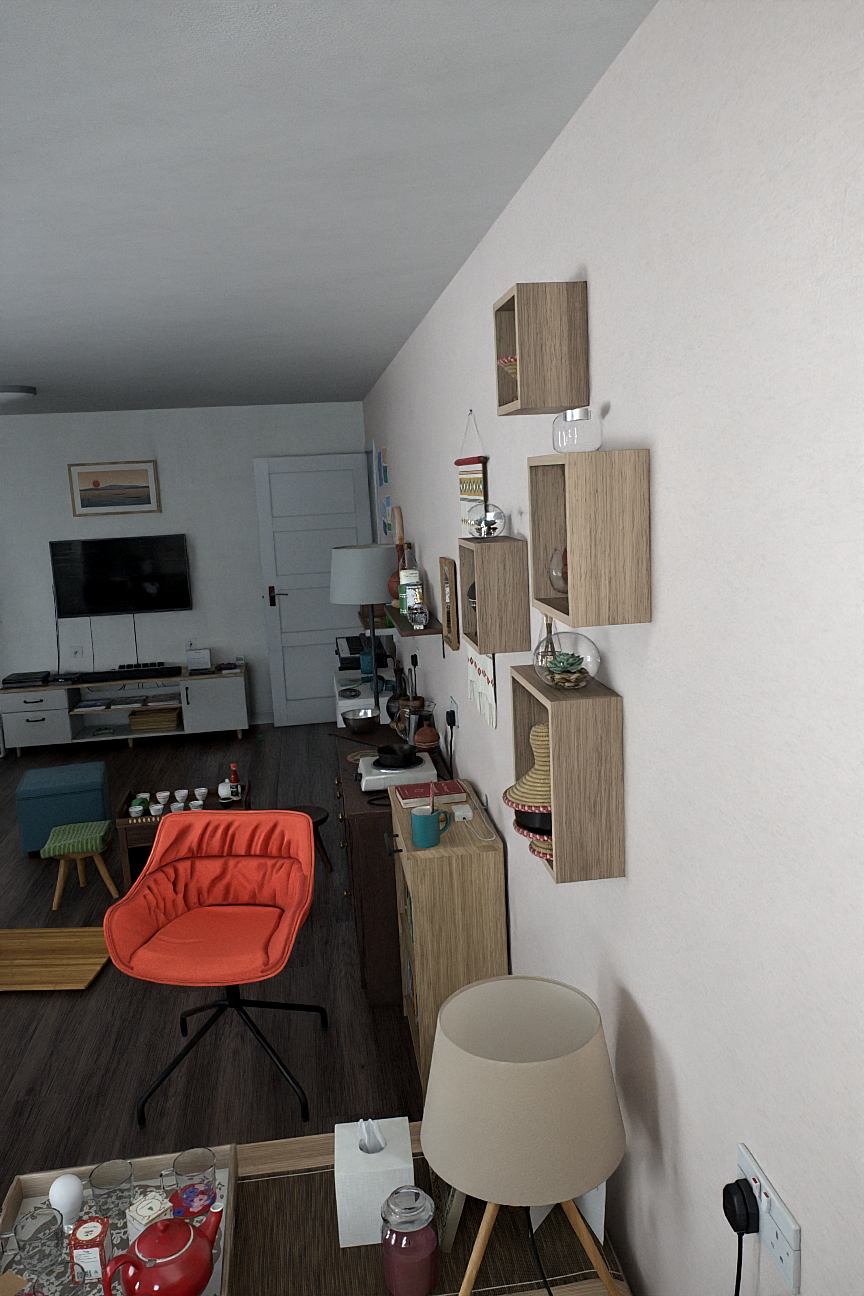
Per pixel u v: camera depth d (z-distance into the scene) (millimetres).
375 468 6499
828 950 994
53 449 7152
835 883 970
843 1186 998
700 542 1242
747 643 1129
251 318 3485
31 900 4540
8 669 7366
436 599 3888
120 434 7196
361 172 1891
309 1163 2029
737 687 1164
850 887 943
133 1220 1778
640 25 1318
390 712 4386
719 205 1119
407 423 4466
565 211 1730
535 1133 1486
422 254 2615
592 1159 1519
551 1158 1490
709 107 1127
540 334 1638
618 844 1647
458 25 1293
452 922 2750
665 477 1346
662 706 1422
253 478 7375
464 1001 1726
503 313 1805
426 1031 2794
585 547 1408
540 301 1629
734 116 1067
